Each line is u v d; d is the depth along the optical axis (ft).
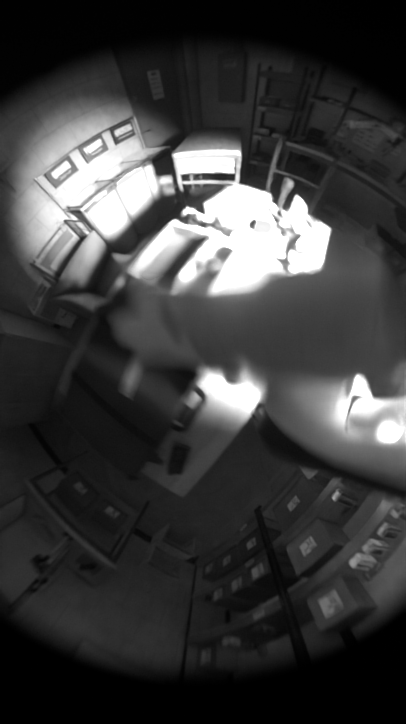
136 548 3.079
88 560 1.528
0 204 1.253
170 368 1.130
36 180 1.499
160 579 2.282
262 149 3.380
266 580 1.503
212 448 1.490
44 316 3.688
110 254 3.660
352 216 3.812
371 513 1.481
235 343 0.303
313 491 2.554
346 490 1.981
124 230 4.137
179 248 1.808
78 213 2.842
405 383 2.349
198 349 0.429
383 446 0.168
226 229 1.790
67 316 4.596
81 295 2.660
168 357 0.431
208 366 0.487
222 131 1.945
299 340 0.186
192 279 1.733
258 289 0.231
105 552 1.751
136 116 1.692
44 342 3.549
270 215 1.759
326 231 1.628
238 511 3.707
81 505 2.747
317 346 0.168
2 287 2.444
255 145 3.323
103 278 3.366
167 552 3.235
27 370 3.278
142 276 1.811
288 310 0.189
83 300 2.544
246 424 4.102
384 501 0.988
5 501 1.767
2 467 2.430
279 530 3.063
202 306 0.380
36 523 1.615
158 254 1.833
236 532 3.345
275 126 2.214
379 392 3.207
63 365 4.918
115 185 2.723
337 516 1.886
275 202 1.792
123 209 3.522
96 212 2.882
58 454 4.658
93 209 2.744
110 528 2.819
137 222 4.417
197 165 2.174
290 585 1.358
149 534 3.846
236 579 1.834
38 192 1.795
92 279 3.190
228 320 0.305
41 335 3.663
